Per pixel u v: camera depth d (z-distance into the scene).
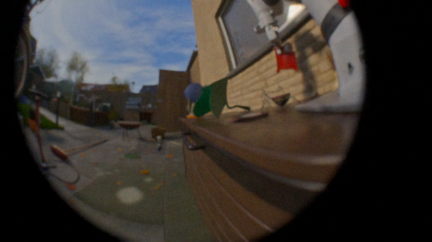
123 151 1.089
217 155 0.144
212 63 1.797
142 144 1.580
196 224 0.134
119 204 0.179
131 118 4.486
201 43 2.421
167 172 0.729
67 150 0.380
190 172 0.476
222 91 0.615
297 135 0.055
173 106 3.028
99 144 1.061
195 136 0.296
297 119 0.099
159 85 3.093
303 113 0.111
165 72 3.308
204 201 0.207
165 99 3.015
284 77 0.516
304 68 0.357
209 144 0.183
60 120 1.259
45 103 1.436
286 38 0.472
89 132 1.480
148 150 1.312
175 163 0.941
